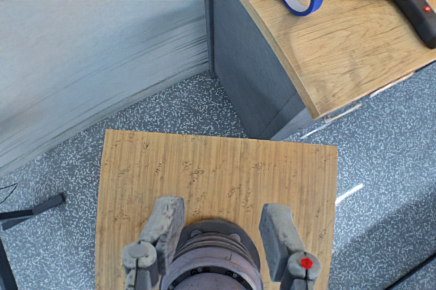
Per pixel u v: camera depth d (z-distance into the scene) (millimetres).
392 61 408
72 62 777
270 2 424
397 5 431
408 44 415
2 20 495
